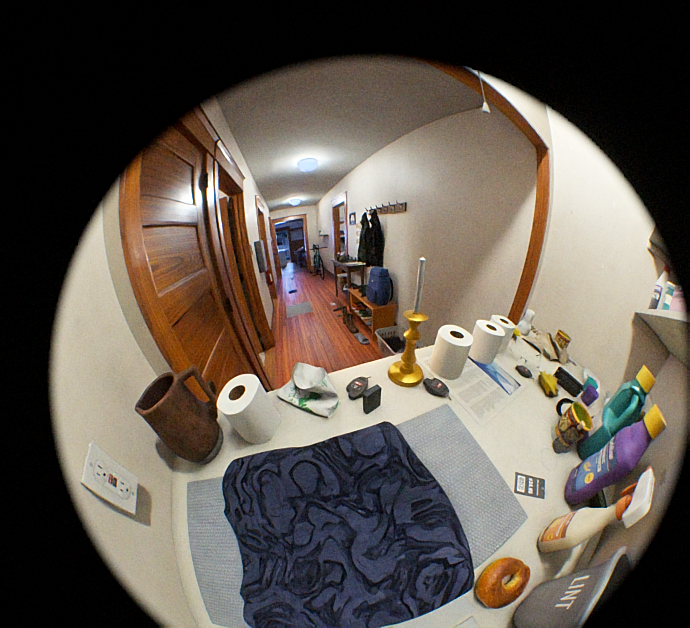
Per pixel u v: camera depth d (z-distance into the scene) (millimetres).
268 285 2506
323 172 1669
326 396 393
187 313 424
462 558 116
